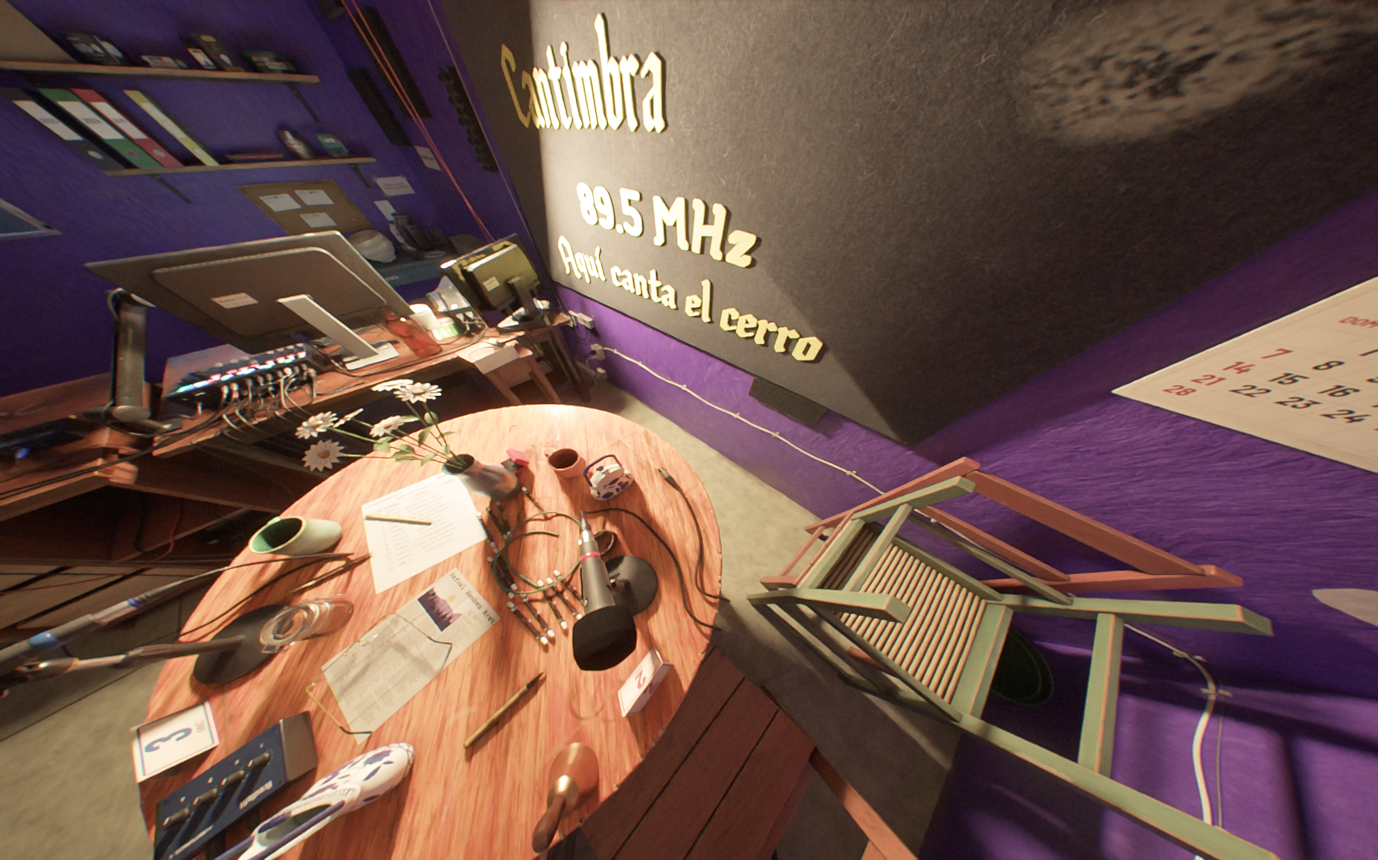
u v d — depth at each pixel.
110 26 1.131
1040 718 0.787
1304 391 0.343
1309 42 0.234
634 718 0.448
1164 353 0.397
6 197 1.219
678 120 0.587
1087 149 0.325
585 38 0.600
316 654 0.502
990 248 0.423
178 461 0.960
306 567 0.599
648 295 1.044
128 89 1.222
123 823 0.779
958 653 0.700
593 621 0.296
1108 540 0.554
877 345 0.626
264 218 1.643
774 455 1.260
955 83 0.352
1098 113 0.308
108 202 1.353
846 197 0.493
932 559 0.805
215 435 0.847
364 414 1.854
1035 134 0.340
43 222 1.304
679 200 0.702
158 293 0.758
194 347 1.806
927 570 0.831
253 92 1.385
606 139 0.729
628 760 0.419
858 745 0.876
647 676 0.451
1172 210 0.316
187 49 1.239
